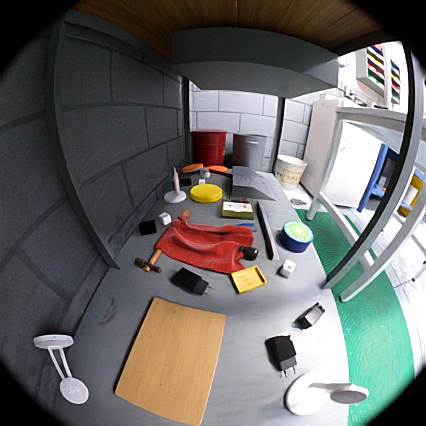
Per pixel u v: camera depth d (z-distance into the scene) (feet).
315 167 3.284
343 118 1.350
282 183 3.805
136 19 0.343
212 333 0.740
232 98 3.346
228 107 3.529
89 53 0.403
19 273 0.326
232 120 3.762
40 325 0.359
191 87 3.088
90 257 1.030
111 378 0.411
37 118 0.333
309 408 0.230
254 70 0.934
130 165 1.538
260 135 3.623
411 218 0.494
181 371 0.530
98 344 0.580
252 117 3.621
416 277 0.923
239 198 2.188
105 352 0.551
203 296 1.007
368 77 1.339
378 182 3.521
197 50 0.732
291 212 1.930
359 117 1.018
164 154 2.432
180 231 1.530
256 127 3.788
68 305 0.691
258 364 0.595
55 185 0.638
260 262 1.265
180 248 1.371
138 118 1.460
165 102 2.008
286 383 0.451
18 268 0.326
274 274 1.156
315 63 0.624
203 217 1.790
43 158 0.489
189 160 3.294
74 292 0.790
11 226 0.305
